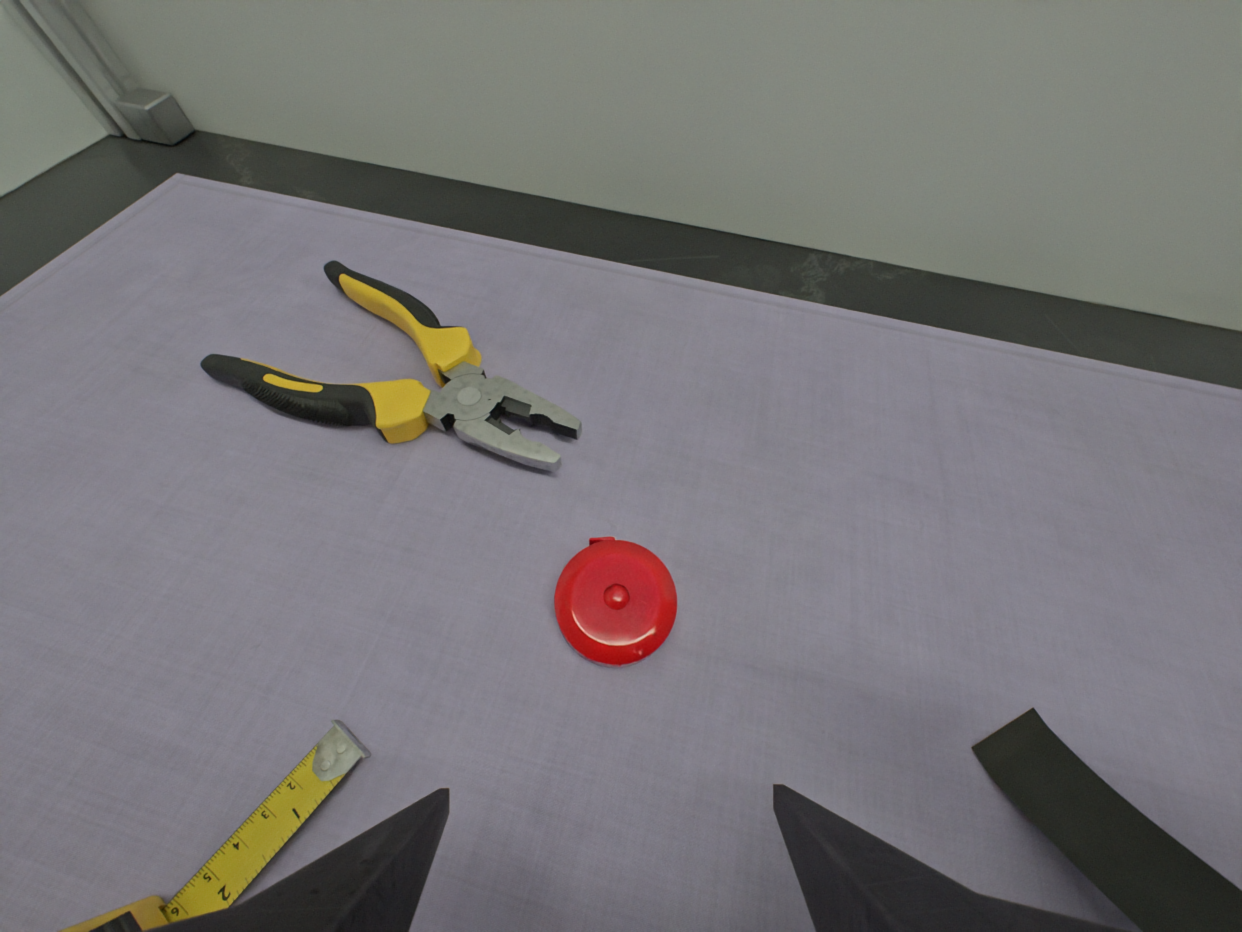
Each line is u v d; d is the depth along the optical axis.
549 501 0.222
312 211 0.330
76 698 0.172
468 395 0.231
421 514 0.215
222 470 0.222
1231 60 0.212
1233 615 0.208
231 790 0.160
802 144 0.282
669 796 0.165
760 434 0.248
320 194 0.343
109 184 0.337
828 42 0.241
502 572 0.203
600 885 0.152
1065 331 0.302
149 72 0.349
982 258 0.312
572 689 0.181
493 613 0.194
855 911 0.072
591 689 0.181
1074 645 0.198
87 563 0.197
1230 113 0.227
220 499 0.215
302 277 0.294
